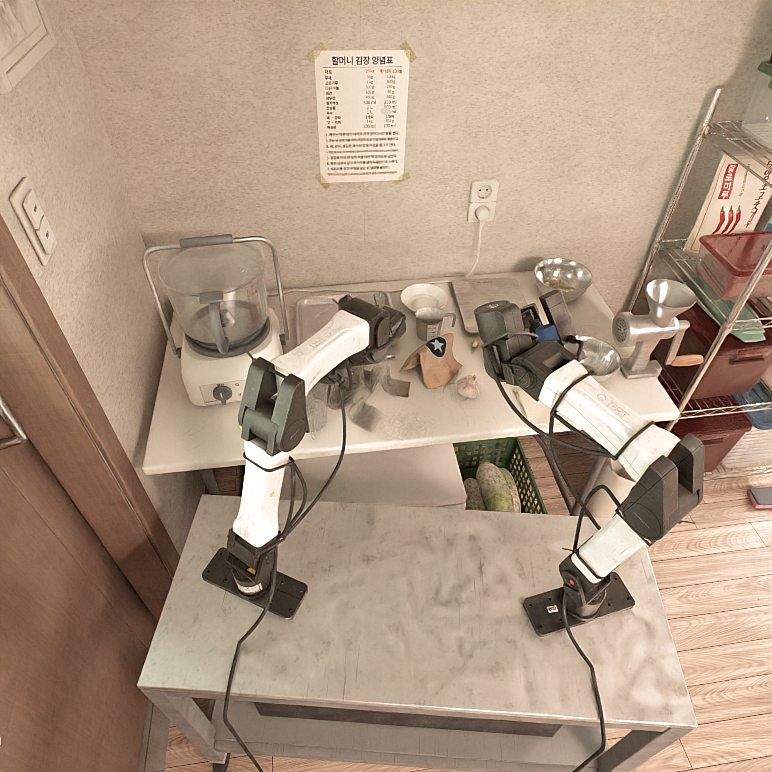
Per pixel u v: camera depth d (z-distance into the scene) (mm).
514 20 1217
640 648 990
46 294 914
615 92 1356
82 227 1082
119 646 1347
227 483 1997
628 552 830
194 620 1018
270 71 1222
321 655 978
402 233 1551
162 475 1439
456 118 1349
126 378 1244
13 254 803
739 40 1310
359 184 1433
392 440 1221
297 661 970
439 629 1010
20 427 915
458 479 1617
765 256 1255
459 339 1458
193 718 1118
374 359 1025
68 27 1104
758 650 1609
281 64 1216
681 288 1247
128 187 1359
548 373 797
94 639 1219
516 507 1843
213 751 1267
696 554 1818
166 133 1283
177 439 1219
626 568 1095
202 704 1502
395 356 1410
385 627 1012
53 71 1018
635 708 923
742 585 1745
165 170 1342
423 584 1069
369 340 970
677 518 733
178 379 1348
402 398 1309
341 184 1427
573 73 1312
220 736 1260
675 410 1289
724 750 1436
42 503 1056
